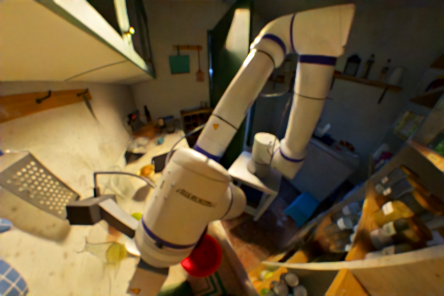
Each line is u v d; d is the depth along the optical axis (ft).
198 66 3.342
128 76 1.526
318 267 0.718
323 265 0.686
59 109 0.495
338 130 3.309
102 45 0.360
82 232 0.541
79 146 0.789
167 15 1.700
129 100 2.602
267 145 1.948
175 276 0.625
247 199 3.321
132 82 2.324
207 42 2.826
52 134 0.436
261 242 2.975
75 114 0.726
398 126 0.990
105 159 1.297
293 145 1.388
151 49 2.243
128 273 0.552
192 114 3.660
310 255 1.386
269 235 3.138
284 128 6.268
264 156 2.066
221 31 2.050
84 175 0.806
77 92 0.691
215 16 2.199
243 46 1.699
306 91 0.805
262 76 0.744
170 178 0.375
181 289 0.437
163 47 2.372
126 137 2.226
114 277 0.481
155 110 3.679
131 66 1.040
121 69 1.005
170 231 0.321
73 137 0.702
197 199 0.367
